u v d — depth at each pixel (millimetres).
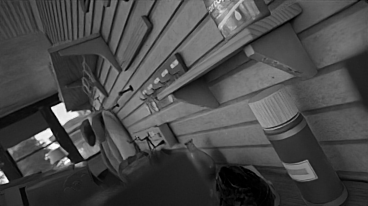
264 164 589
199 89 588
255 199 313
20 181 228
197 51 574
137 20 736
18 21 2143
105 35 1032
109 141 1714
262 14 302
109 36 1008
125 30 855
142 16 667
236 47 291
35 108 4544
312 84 384
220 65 534
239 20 315
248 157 634
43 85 4032
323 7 311
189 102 568
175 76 686
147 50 780
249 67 474
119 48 993
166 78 738
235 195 317
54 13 1633
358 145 376
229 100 570
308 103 403
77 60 1176
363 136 356
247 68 479
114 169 1985
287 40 339
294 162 367
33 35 2482
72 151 4669
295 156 362
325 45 336
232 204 316
